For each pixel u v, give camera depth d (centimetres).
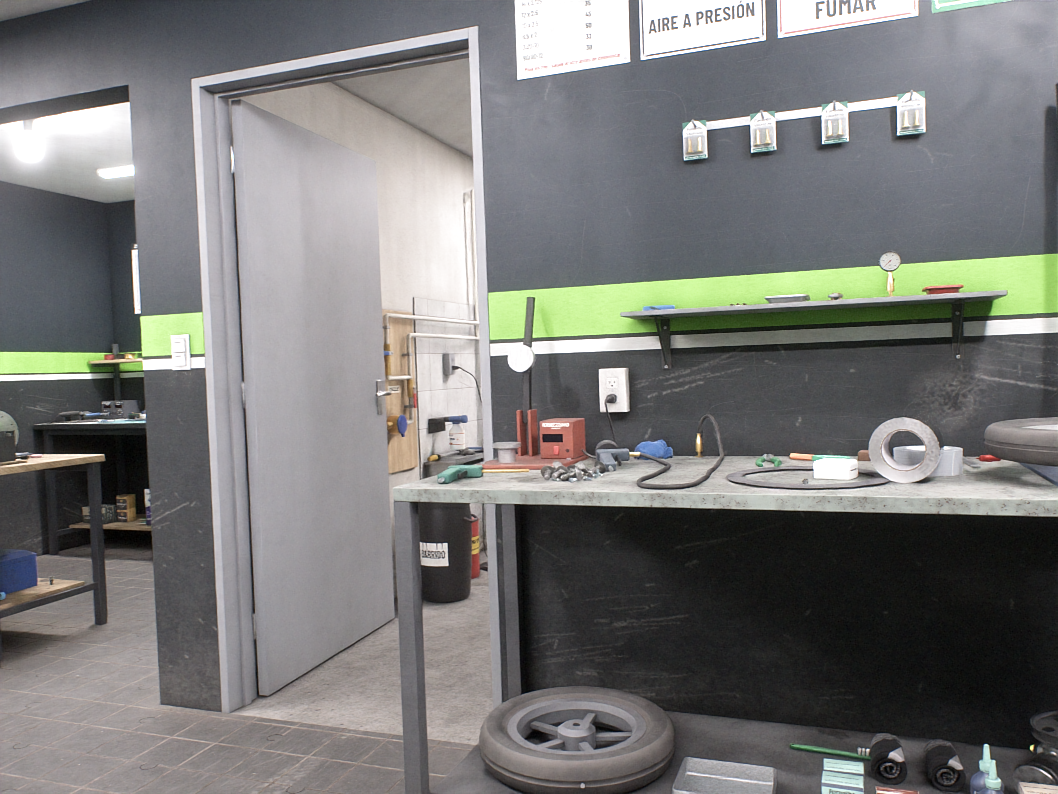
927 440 162.9
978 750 200.6
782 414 219.5
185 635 289.5
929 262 206.2
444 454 468.8
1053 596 200.5
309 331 325.6
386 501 381.3
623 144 230.4
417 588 185.7
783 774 192.0
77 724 280.0
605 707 215.8
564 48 234.5
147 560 534.3
